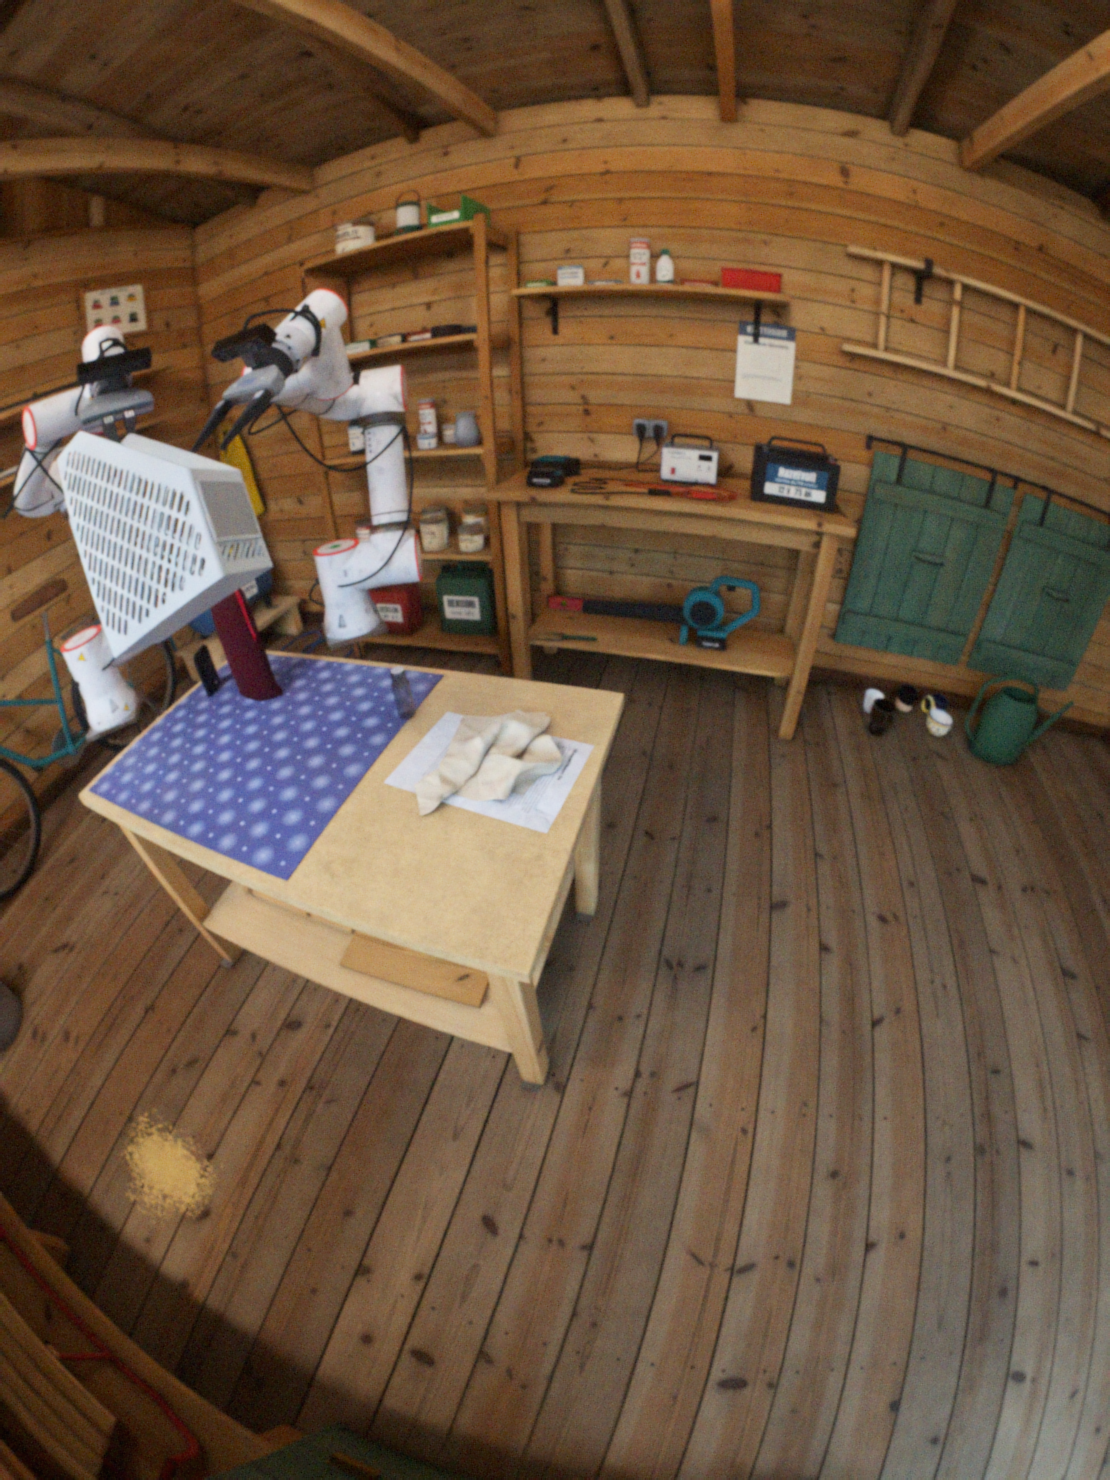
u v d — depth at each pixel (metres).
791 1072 1.032
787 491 1.532
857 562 1.910
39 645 1.527
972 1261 0.572
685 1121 0.965
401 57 0.602
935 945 1.248
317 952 1.081
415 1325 0.591
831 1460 0.274
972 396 1.387
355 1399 0.426
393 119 1.037
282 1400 0.377
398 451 1.105
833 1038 1.085
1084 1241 0.478
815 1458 0.289
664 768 1.867
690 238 1.353
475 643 2.337
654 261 1.441
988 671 1.997
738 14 0.528
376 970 1.046
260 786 0.840
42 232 0.750
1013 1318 0.409
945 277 1.122
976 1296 0.496
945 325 1.265
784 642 2.074
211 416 0.572
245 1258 0.633
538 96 1.053
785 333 1.492
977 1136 0.808
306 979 1.218
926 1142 0.834
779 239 1.271
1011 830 1.553
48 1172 0.602
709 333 1.571
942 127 0.742
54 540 1.488
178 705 1.048
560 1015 1.180
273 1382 0.408
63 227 0.833
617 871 1.523
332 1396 0.419
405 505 1.160
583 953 1.316
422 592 2.578
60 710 1.479
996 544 1.648
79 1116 0.765
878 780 1.794
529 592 2.405
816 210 1.155
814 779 1.807
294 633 2.751
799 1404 0.413
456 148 1.224
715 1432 0.393
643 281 1.418
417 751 0.916
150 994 1.105
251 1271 0.612
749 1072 1.044
